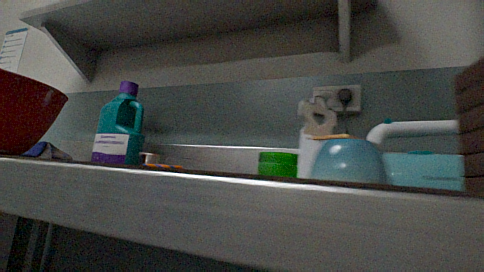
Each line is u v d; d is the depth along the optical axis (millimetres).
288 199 119
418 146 643
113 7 850
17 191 192
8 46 1473
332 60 766
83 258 965
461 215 95
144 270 859
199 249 130
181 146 876
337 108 699
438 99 647
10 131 498
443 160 457
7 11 1562
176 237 136
